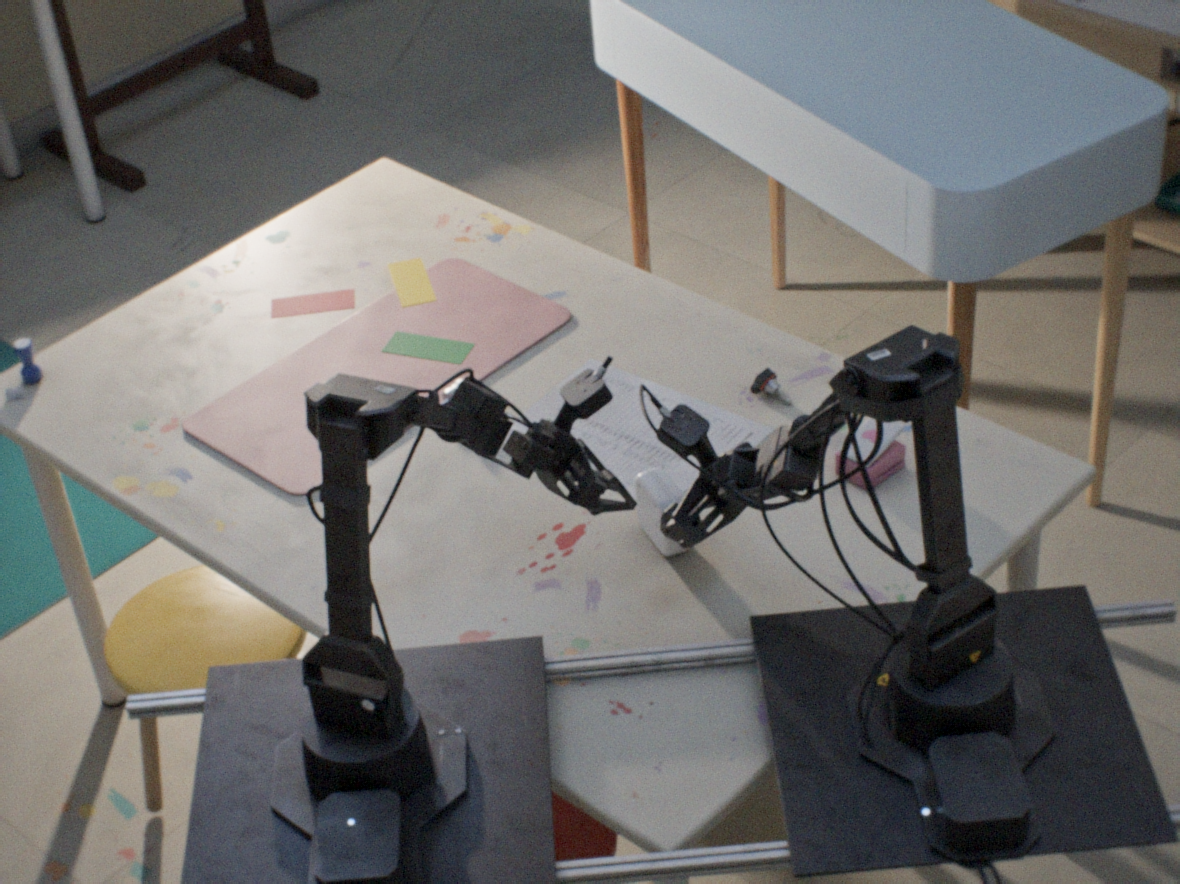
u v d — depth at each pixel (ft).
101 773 10.111
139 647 9.207
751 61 10.153
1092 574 10.664
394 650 7.632
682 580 7.938
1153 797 6.785
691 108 10.608
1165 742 9.713
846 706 7.221
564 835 8.141
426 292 9.630
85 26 15.101
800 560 7.975
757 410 8.747
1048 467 8.296
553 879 6.715
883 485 8.290
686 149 14.416
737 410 8.758
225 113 15.379
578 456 7.659
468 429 7.189
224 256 10.062
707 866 6.753
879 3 10.533
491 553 8.154
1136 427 11.585
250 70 15.745
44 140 15.061
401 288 9.674
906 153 9.343
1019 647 7.382
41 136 15.154
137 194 14.536
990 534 8.005
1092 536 10.895
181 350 9.451
